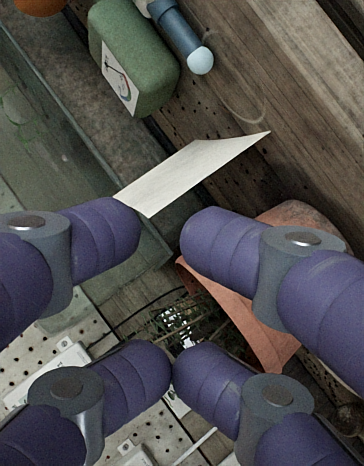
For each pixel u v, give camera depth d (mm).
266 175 292
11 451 96
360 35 231
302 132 227
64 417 108
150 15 259
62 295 103
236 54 234
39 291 91
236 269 108
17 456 96
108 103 437
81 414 109
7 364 686
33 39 437
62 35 442
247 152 294
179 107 351
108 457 720
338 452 102
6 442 99
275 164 273
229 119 289
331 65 199
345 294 83
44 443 101
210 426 701
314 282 89
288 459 103
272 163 276
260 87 234
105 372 124
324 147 219
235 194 365
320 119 208
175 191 249
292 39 198
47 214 108
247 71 235
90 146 417
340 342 80
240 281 108
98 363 128
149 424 736
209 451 695
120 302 712
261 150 278
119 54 289
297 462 102
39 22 440
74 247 105
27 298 87
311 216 257
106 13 287
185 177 263
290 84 211
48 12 368
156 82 291
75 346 664
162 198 251
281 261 98
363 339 76
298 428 108
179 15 249
